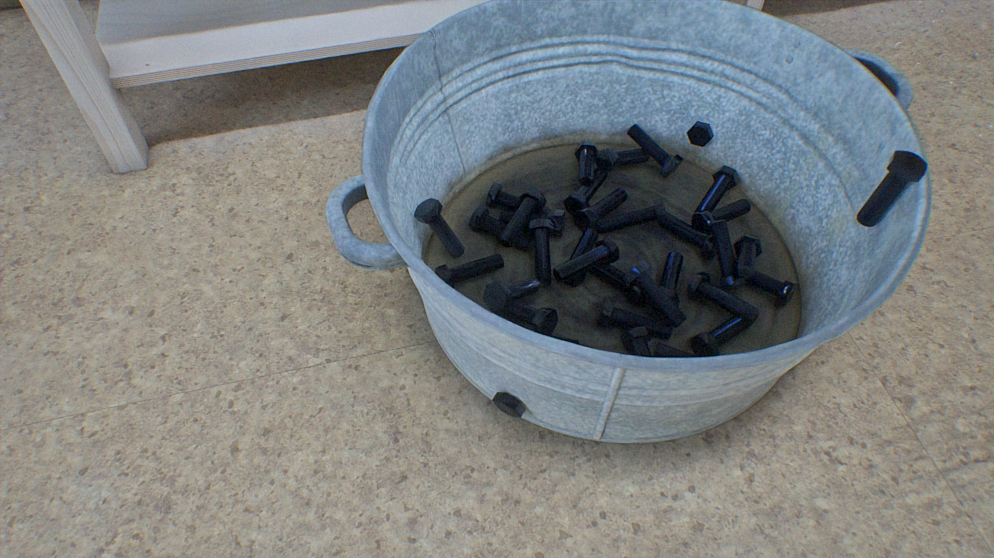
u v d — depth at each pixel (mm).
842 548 701
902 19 1231
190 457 763
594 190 961
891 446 764
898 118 745
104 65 920
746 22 870
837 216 828
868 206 725
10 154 1046
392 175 806
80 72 893
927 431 774
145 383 817
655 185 989
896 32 1209
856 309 599
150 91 1131
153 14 1014
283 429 781
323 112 1097
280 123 1082
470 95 931
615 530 713
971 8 1249
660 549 701
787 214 918
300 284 900
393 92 800
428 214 852
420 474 749
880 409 790
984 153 1031
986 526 712
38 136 1069
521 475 748
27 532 716
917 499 729
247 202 985
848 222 805
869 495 732
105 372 826
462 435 775
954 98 1105
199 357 837
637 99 988
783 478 743
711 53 913
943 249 925
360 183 708
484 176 1002
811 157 871
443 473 750
